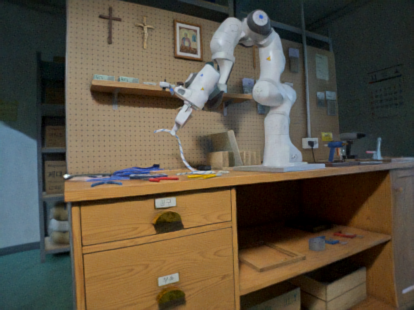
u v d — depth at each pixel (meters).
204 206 0.852
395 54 2.753
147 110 1.442
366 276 1.531
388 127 2.848
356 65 3.152
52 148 2.505
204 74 1.057
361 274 1.466
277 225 1.742
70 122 1.255
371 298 1.481
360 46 3.094
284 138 1.203
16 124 2.774
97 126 1.315
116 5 1.377
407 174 1.513
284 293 1.183
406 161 1.553
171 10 1.692
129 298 0.726
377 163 1.391
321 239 1.306
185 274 0.811
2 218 2.688
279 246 1.288
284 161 1.183
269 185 1.832
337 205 1.706
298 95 2.020
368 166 1.282
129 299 0.725
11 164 2.739
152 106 1.457
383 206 1.447
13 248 2.718
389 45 2.802
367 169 1.277
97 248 0.692
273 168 1.082
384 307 1.398
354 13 3.137
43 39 2.925
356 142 3.188
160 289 0.771
